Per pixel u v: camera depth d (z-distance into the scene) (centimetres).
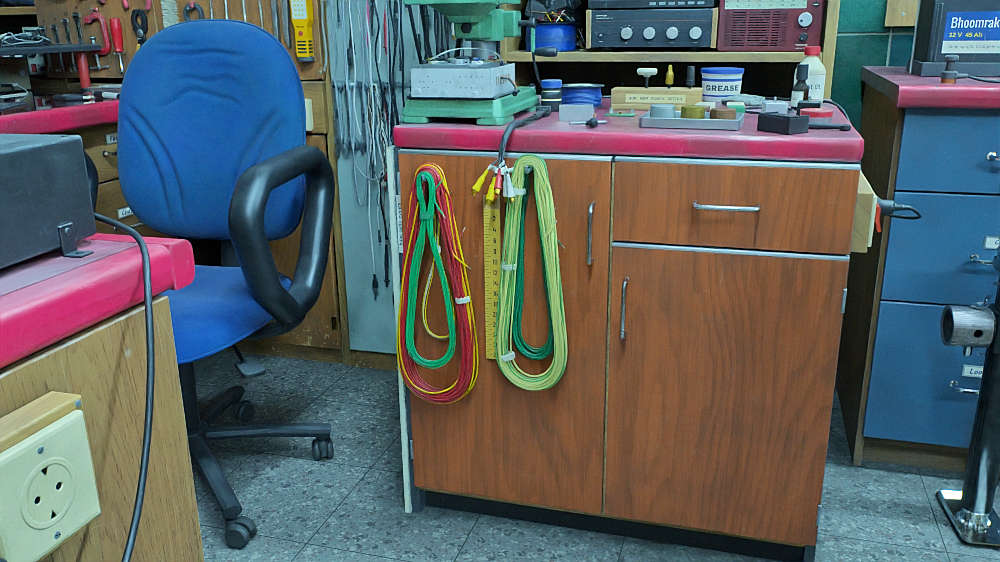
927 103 162.1
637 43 203.5
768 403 145.7
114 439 68.9
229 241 200.5
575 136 142.4
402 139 151.3
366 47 213.1
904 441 187.9
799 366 142.3
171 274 74.3
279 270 246.5
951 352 177.6
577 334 152.0
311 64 224.7
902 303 177.5
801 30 193.0
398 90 219.8
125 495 70.7
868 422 186.9
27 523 56.1
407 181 152.5
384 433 210.0
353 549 164.3
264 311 168.9
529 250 149.8
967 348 159.9
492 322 155.2
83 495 60.9
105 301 66.7
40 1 242.6
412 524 172.2
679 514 156.8
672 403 150.7
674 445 153.0
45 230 68.4
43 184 67.9
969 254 171.0
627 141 140.1
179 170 187.7
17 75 237.3
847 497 179.9
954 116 164.5
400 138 151.3
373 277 234.8
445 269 155.0
